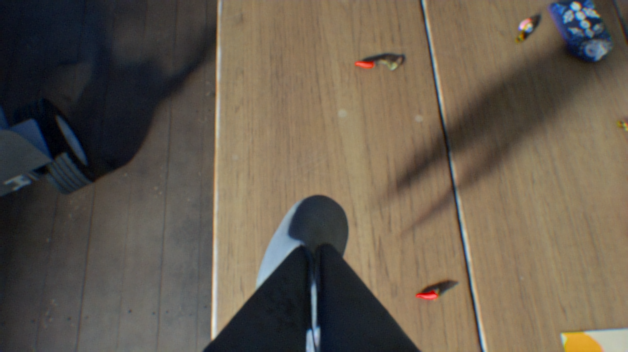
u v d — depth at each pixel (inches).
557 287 14.80
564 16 18.27
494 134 16.63
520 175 16.12
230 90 16.61
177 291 47.39
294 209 11.13
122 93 55.04
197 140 53.44
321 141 16.11
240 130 16.07
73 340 45.15
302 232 6.12
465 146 16.39
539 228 15.47
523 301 14.57
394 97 16.92
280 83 16.83
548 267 15.01
